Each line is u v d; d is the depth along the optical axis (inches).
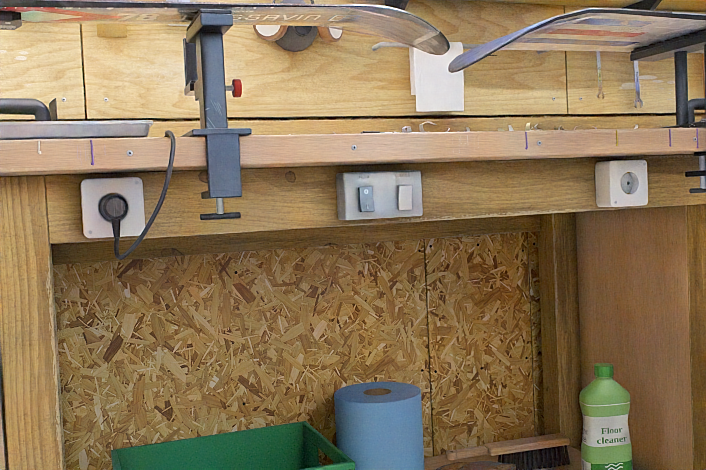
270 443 65.60
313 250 73.90
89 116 65.85
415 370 77.95
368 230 73.63
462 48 75.18
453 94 74.96
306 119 73.30
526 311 82.23
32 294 42.73
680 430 67.51
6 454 43.23
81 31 65.90
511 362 81.78
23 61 63.96
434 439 78.91
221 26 41.48
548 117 80.70
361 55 74.15
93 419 67.44
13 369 42.51
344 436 66.31
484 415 80.83
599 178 54.88
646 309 70.50
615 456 64.78
